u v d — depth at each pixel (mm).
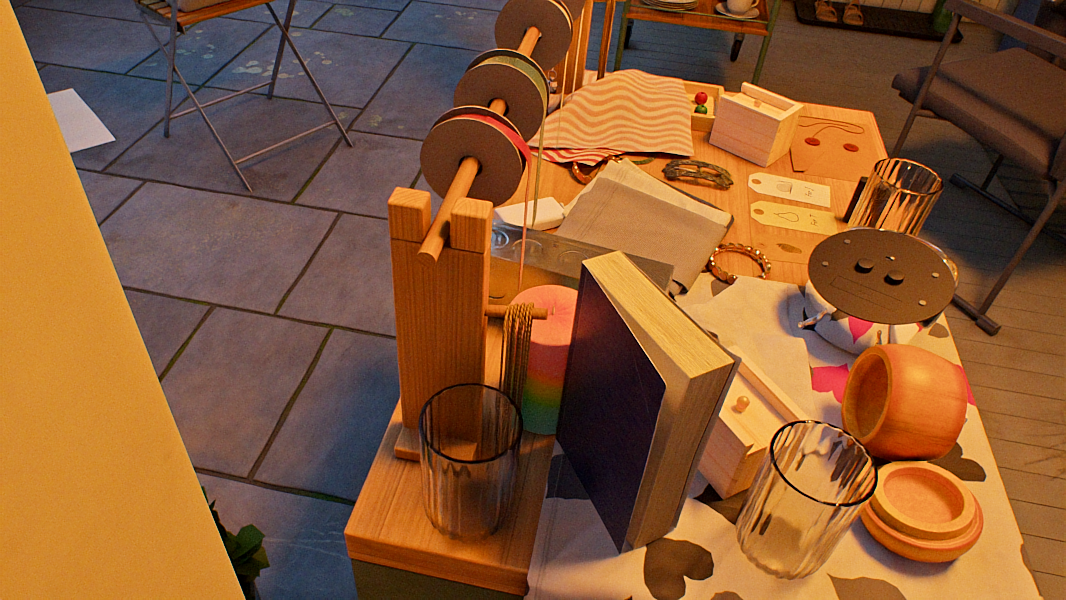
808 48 3266
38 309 252
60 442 274
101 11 3167
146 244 2011
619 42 2432
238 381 1667
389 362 1735
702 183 881
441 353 511
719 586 501
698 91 1037
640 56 3101
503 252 643
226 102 2624
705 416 436
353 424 1595
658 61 3074
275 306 1857
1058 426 1692
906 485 547
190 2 2045
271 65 2862
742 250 780
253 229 2084
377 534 518
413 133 2527
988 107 1841
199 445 1532
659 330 425
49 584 282
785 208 850
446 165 515
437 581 537
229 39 3019
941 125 2784
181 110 2565
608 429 487
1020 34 1653
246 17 3196
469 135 496
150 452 335
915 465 544
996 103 1854
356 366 1720
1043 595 1379
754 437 530
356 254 2025
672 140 927
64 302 264
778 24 3461
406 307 488
